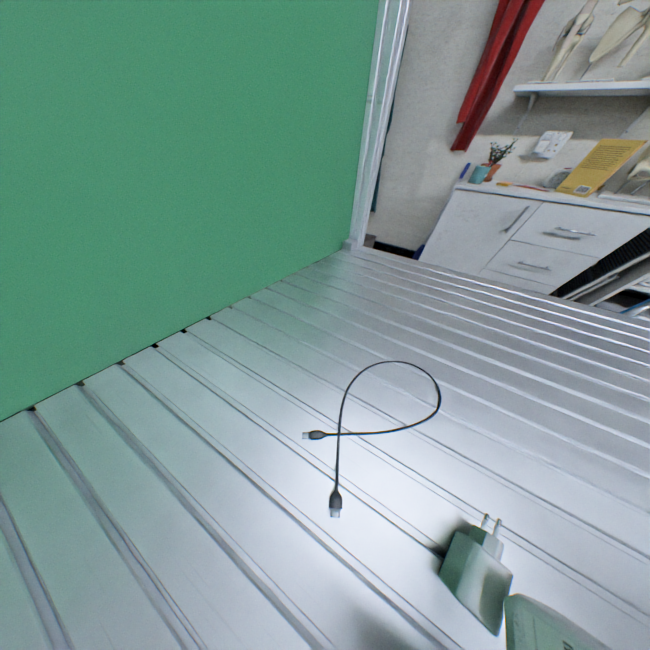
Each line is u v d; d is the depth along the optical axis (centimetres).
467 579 16.0
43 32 15.0
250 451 24.8
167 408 28.2
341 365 34.5
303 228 48.7
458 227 129.9
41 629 15.6
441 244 143.1
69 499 21.0
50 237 20.7
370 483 23.0
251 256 41.6
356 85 37.5
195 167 26.4
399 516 21.1
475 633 16.3
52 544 18.7
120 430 26.4
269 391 30.5
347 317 43.6
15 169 17.2
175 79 21.0
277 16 24.1
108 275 25.9
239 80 24.8
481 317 45.5
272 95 28.3
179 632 15.9
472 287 54.7
